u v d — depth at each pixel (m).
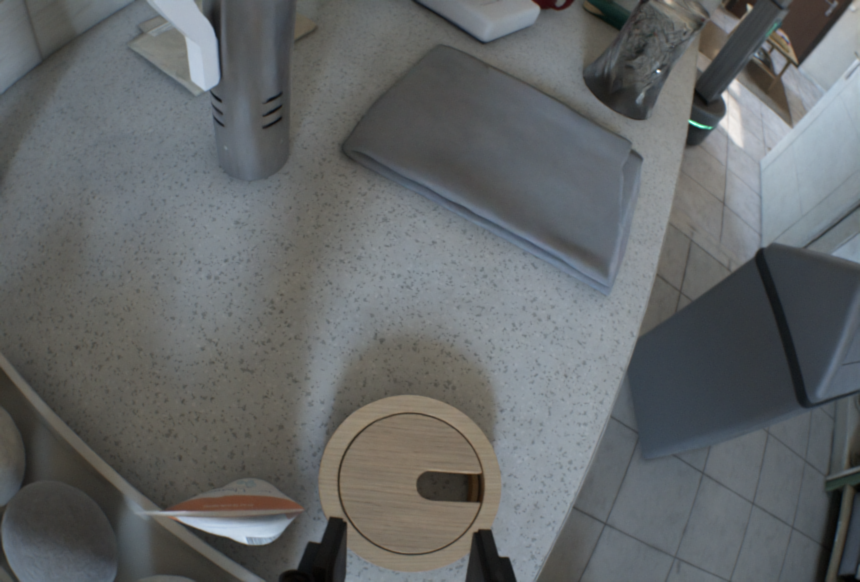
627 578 1.091
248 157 0.299
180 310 0.268
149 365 0.247
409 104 0.377
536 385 0.304
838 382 0.706
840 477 1.339
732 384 0.953
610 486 1.212
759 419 0.861
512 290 0.332
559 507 0.270
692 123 1.900
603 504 1.183
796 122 2.898
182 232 0.291
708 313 1.053
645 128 0.476
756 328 0.894
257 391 0.259
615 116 0.469
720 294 1.014
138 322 0.256
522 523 0.260
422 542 0.227
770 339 0.851
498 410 0.290
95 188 0.287
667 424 1.169
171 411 0.240
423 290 0.315
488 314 0.319
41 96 0.309
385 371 0.284
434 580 0.234
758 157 2.315
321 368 0.275
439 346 0.300
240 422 0.249
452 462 0.251
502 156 0.383
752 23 1.457
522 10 0.469
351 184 0.340
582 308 0.341
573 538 1.121
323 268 0.305
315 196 0.328
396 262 0.320
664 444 1.170
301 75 0.383
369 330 0.294
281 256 0.301
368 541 0.221
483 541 0.164
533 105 0.425
